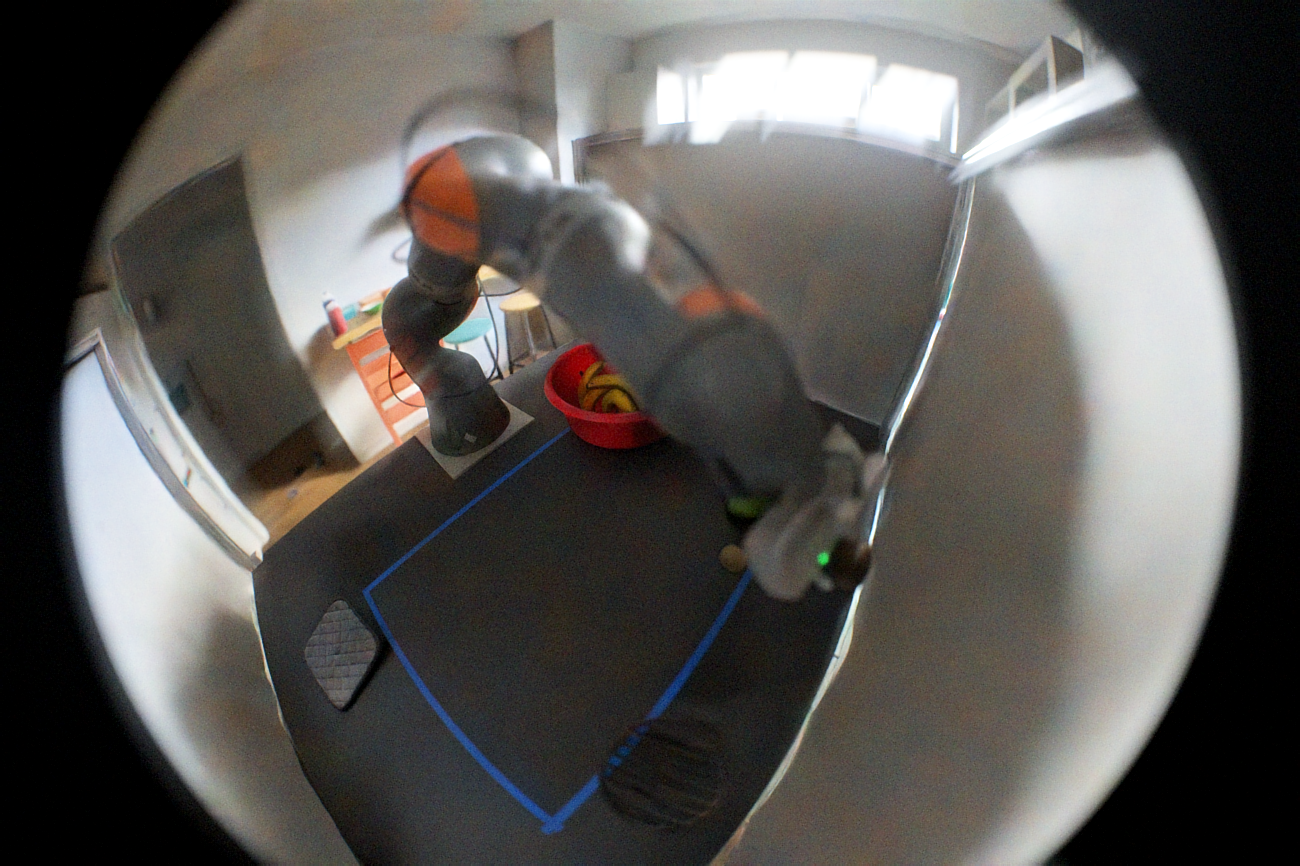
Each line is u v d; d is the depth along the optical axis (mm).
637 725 351
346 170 1027
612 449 812
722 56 1413
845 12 756
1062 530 105
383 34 631
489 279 2168
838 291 747
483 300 2199
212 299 1009
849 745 213
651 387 245
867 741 191
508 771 289
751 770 297
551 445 825
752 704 378
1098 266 86
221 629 208
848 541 326
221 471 1370
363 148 1035
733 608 506
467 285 520
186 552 210
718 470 287
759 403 236
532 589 535
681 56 1531
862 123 1336
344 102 773
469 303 635
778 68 1370
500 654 437
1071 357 132
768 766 299
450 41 979
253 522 1105
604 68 1580
